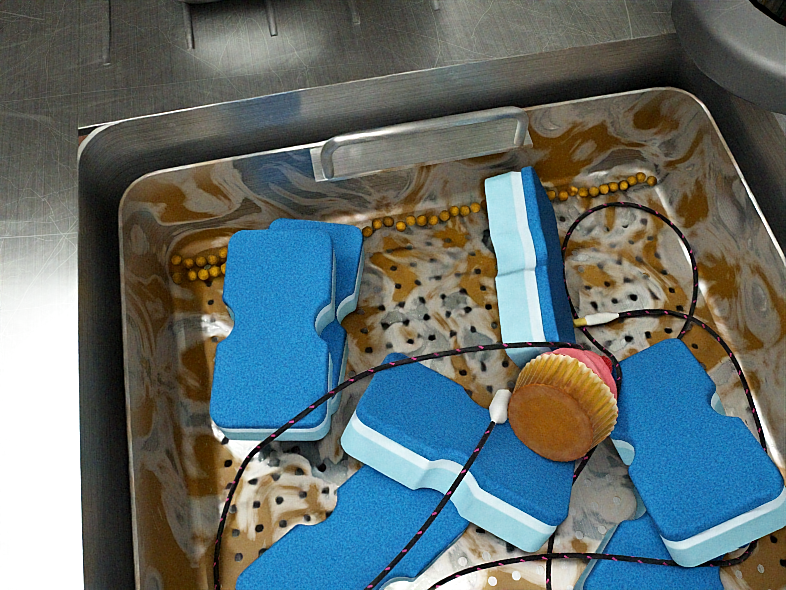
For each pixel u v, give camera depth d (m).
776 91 0.152
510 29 0.514
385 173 0.560
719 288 0.545
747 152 0.515
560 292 0.506
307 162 0.535
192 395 0.523
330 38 0.511
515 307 0.474
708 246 0.552
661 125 0.571
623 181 0.595
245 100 0.488
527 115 0.499
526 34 0.512
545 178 0.601
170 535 0.444
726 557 0.468
